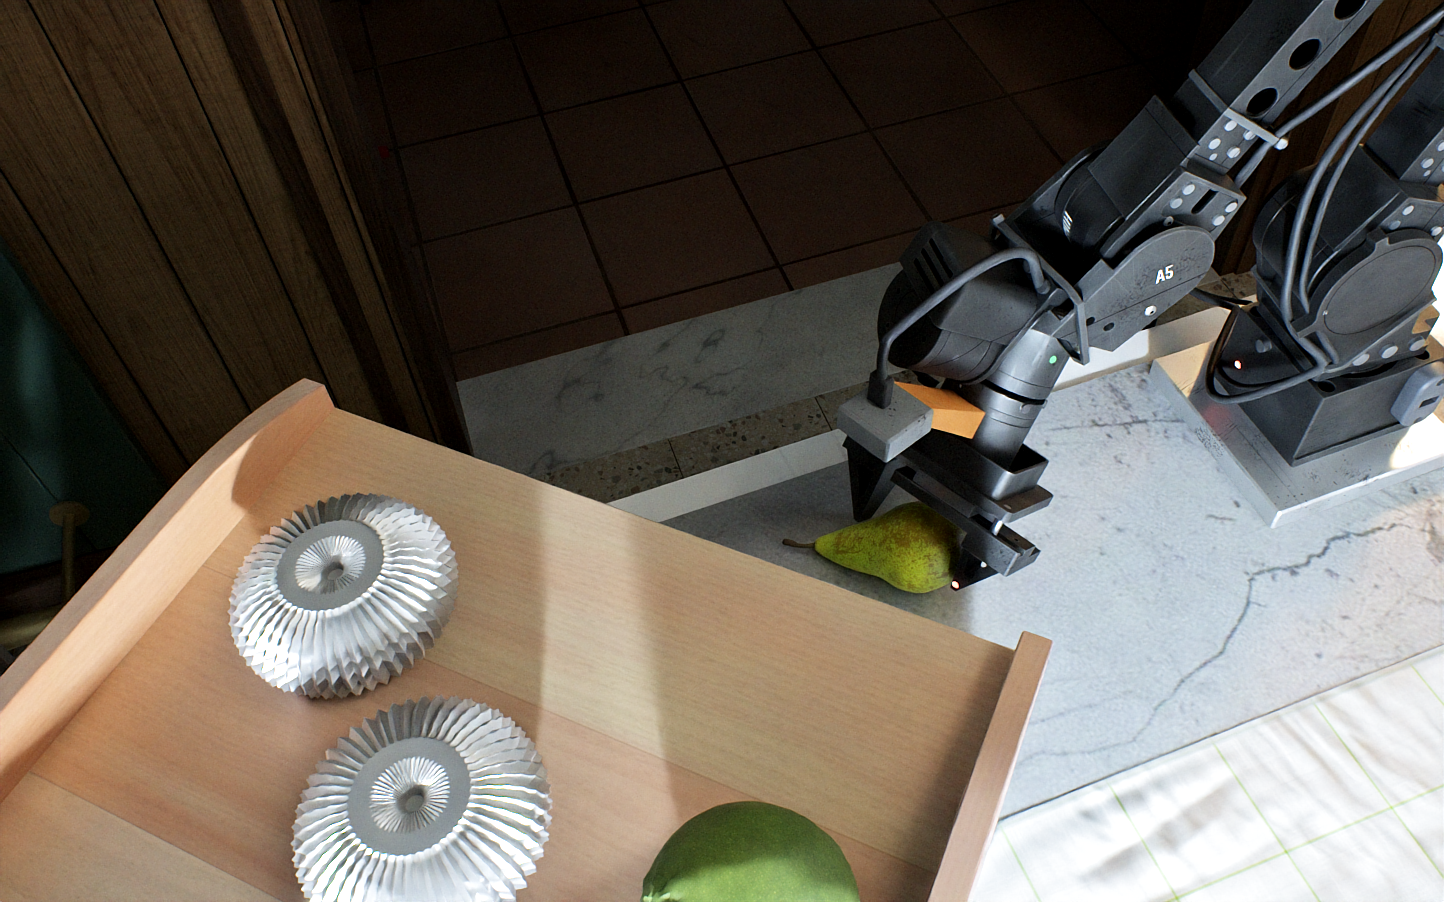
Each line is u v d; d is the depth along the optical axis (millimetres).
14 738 445
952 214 2220
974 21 2599
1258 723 700
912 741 446
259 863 430
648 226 2238
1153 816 669
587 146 2395
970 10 2628
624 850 426
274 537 474
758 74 2516
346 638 446
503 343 2069
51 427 1493
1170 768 686
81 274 1383
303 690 450
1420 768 679
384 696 469
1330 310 678
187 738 462
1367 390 752
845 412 616
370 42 2662
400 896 387
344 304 1519
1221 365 826
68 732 466
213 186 1355
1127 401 855
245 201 1388
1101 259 604
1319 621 740
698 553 502
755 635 477
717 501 822
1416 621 737
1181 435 834
